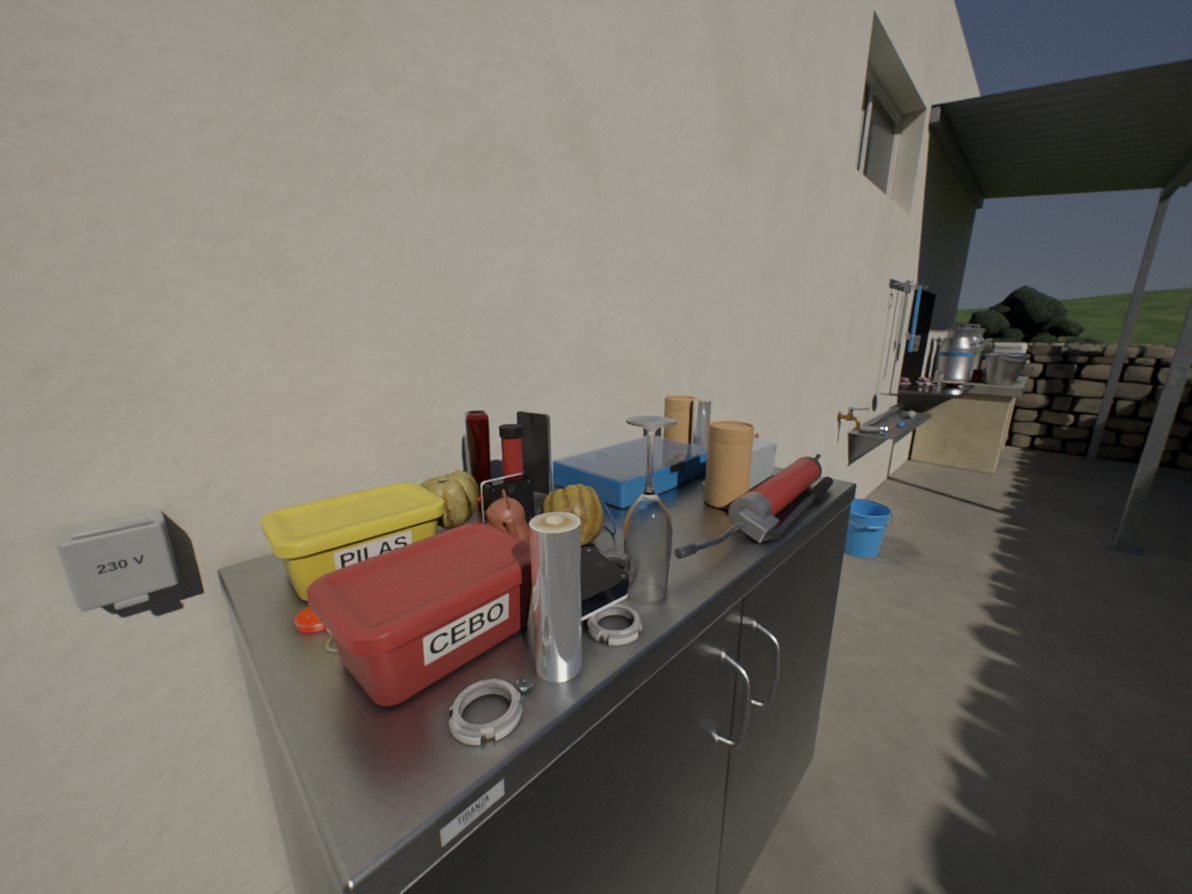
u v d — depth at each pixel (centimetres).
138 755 59.5
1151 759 132.0
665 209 116.6
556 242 93.6
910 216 291.7
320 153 62.3
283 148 59.3
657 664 47.7
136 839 60.9
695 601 53.9
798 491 82.8
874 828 113.2
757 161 144.9
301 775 32.7
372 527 54.5
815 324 205.6
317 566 52.0
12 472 47.9
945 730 141.2
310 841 37.7
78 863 57.1
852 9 175.8
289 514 58.0
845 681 160.8
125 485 54.2
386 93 66.7
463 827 31.7
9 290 45.8
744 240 147.7
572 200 94.7
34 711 52.1
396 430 76.5
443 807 30.5
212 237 55.9
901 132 285.7
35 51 44.4
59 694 53.3
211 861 67.8
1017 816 116.2
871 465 335.8
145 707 59.2
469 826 32.2
